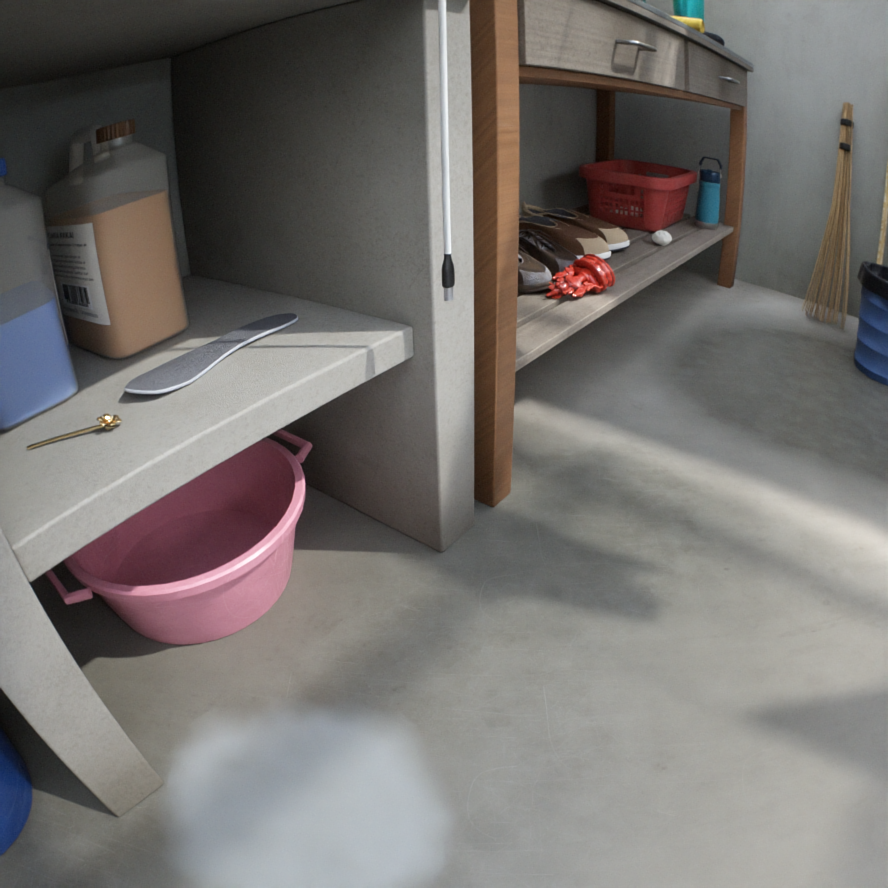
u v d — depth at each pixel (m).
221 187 0.826
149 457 0.504
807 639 0.719
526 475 1.055
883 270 1.359
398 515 0.920
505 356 0.858
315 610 0.808
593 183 1.638
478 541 0.920
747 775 0.565
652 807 0.552
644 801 0.559
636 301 1.776
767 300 1.842
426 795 0.583
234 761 0.609
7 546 0.370
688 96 1.162
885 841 0.452
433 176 0.616
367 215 0.687
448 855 0.522
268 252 0.827
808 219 1.730
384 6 0.525
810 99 1.490
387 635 0.772
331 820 0.554
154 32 0.497
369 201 0.675
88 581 0.649
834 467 1.049
